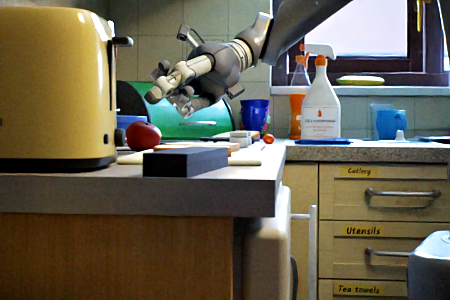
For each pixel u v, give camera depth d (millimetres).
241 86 1276
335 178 1790
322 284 1779
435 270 969
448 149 1744
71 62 831
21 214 788
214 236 769
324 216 1782
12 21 831
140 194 771
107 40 902
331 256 1779
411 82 2512
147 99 1173
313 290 1250
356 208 1776
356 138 2314
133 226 777
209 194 765
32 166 822
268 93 2388
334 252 1786
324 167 1785
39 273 785
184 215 766
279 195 1133
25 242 787
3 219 790
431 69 2507
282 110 2383
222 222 768
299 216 1256
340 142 1818
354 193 1785
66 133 826
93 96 845
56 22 831
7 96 825
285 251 788
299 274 1785
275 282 785
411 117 2344
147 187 771
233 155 1082
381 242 1776
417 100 2344
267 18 1347
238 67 1286
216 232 769
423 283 983
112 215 779
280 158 1210
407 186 1774
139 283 775
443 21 1136
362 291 1770
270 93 2377
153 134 1301
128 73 2432
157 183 770
